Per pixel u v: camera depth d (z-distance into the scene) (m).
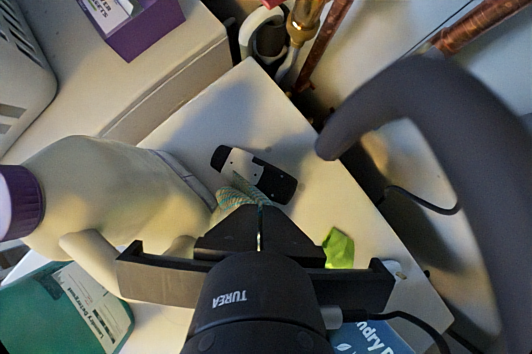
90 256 0.110
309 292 0.082
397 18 0.213
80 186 0.114
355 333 0.268
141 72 0.327
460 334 0.745
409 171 0.398
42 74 0.268
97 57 0.321
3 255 1.118
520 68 0.140
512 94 0.160
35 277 0.203
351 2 0.210
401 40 0.230
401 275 0.314
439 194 0.359
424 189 0.391
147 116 0.397
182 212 0.218
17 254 1.133
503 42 0.140
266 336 0.053
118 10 0.259
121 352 0.303
